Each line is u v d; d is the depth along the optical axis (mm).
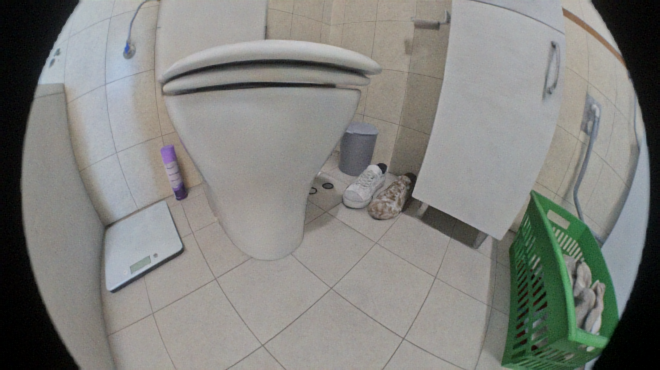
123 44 213
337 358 259
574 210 347
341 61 157
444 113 427
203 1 290
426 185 535
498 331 260
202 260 399
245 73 140
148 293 264
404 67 703
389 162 936
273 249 416
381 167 831
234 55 122
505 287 370
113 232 333
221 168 238
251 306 330
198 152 229
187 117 181
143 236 374
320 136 242
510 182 358
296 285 394
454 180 470
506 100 304
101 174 317
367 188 693
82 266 136
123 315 177
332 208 657
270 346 263
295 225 422
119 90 286
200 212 551
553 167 406
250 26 457
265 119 182
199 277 356
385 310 354
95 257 220
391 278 430
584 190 296
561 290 134
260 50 123
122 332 141
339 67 204
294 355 256
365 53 787
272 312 328
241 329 280
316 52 139
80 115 175
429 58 616
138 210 483
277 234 392
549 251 232
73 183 178
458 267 456
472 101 366
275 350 258
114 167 361
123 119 342
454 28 309
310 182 367
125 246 318
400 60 699
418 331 305
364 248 513
